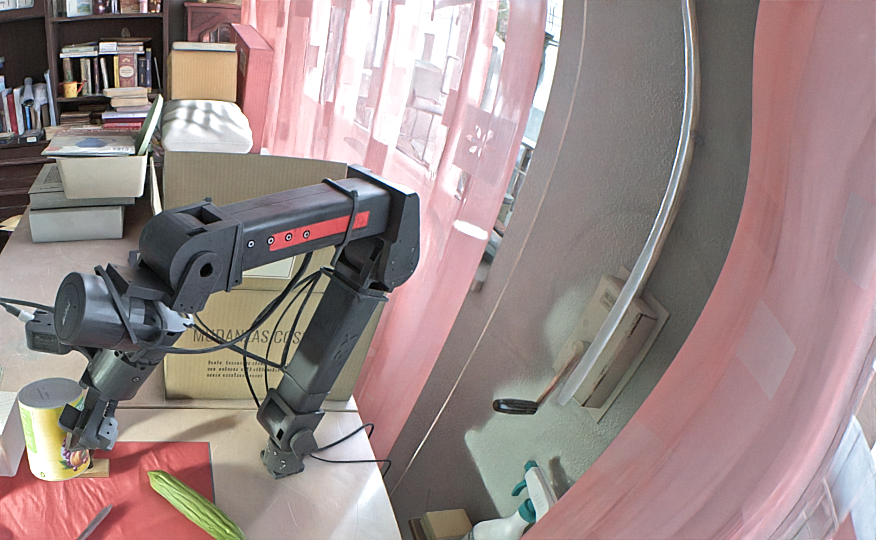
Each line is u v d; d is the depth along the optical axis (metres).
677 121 0.217
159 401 0.833
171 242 0.357
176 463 0.745
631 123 0.309
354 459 0.747
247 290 0.662
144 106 2.124
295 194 0.394
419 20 0.569
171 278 0.368
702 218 0.250
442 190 0.572
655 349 0.387
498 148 0.448
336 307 0.517
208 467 0.740
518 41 0.326
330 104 1.014
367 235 0.423
